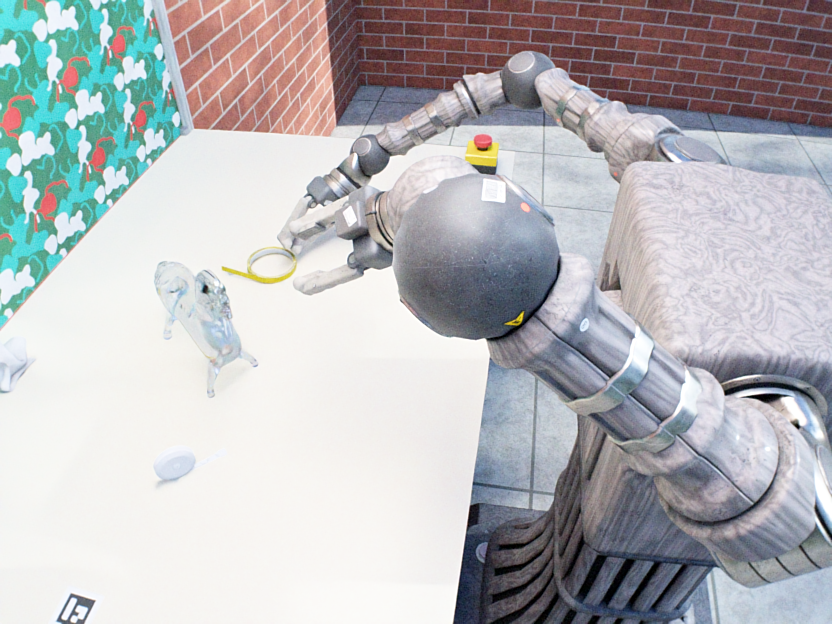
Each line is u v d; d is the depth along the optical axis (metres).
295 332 0.990
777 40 2.855
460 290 0.307
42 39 1.000
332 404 0.882
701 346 0.469
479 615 1.150
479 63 3.256
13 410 0.876
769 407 0.406
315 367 0.935
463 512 0.754
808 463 0.379
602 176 2.701
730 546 0.389
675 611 0.873
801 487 0.370
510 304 0.313
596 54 3.102
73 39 1.077
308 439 0.838
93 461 0.811
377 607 0.669
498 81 0.968
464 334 0.330
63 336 0.991
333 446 0.829
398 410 0.873
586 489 0.716
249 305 1.040
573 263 0.339
